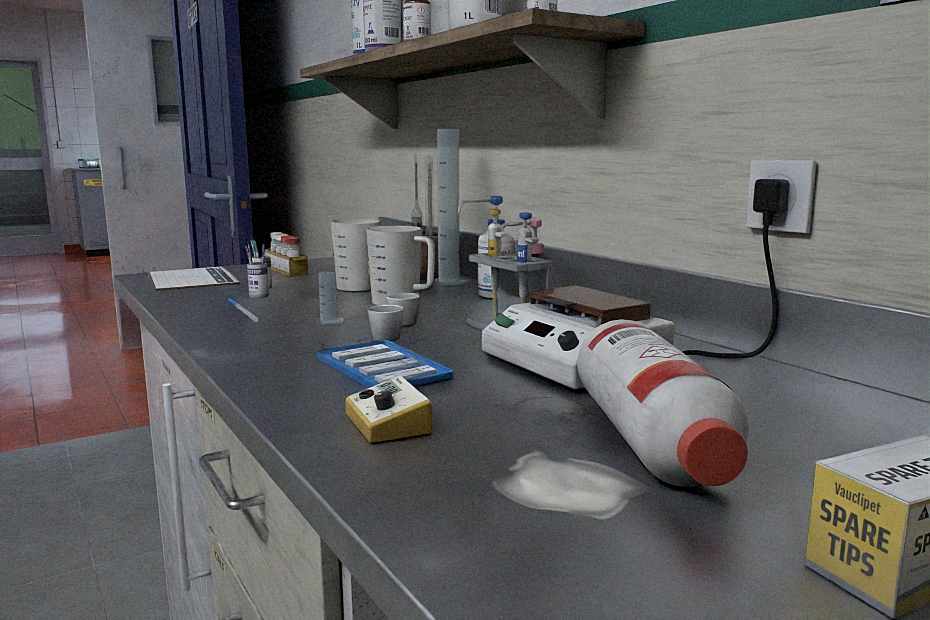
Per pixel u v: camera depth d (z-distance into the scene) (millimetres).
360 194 1925
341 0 1884
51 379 3754
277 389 797
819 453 628
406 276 1198
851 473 427
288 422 701
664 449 536
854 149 803
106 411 3296
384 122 1678
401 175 1716
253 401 759
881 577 410
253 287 1280
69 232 8226
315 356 923
